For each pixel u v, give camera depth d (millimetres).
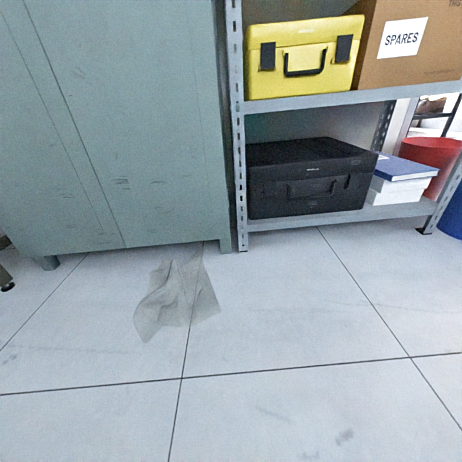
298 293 608
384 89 535
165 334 534
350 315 535
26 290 716
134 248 878
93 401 422
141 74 468
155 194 620
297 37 517
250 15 783
